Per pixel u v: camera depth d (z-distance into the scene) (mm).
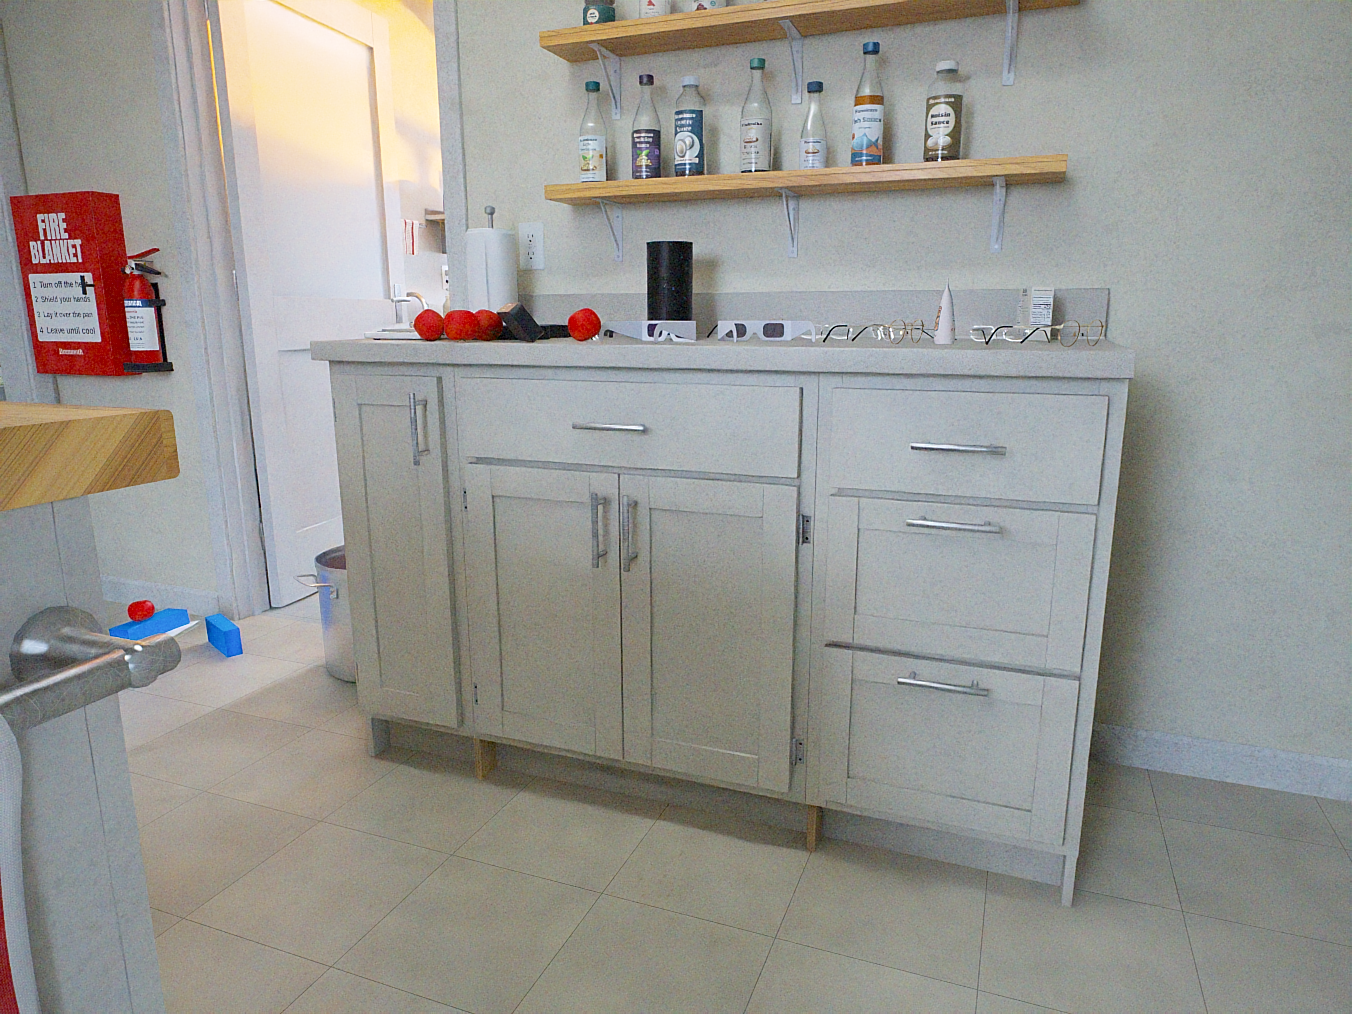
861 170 1763
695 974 1324
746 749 1598
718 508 1514
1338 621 1744
